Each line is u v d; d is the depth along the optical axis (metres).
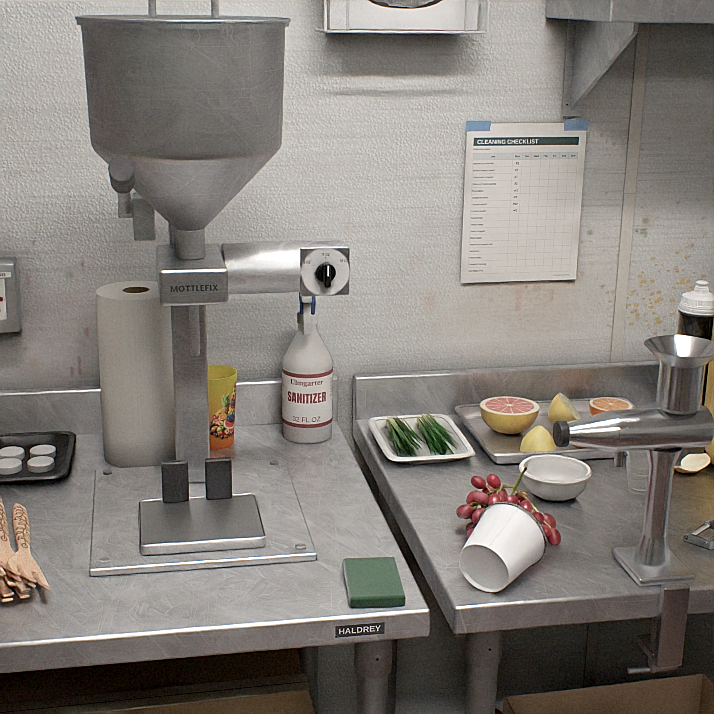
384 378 2.095
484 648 1.541
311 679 2.183
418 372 2.117
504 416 2.002
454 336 2.128
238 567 1.566
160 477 1.820
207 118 1.432
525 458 1.915
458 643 2.321
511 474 1.880
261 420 2.076
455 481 1.850
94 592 1.497
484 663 1.548
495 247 2.085
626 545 1.644
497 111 2.020
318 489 1.814
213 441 1.959
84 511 1.727
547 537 1.637
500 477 1.868
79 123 1.901
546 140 2.045
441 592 1.535
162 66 1.406
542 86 2.022
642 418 1.493
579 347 2.180
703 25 2.042
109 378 1.844
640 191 2.111
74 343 2.006
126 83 1.425
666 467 1.521
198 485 1.793
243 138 1.464
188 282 1.539
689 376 1.475
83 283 1.978
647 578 1.528
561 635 2.360
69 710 1.813
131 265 1.984
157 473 1.835
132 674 1.914
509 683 2.371
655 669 1.589
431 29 1.877
